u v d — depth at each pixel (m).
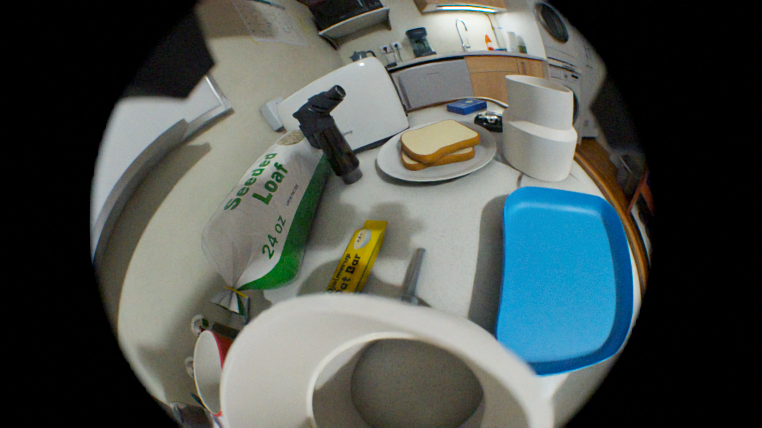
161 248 0.120
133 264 0.061
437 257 0.159
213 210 0.229
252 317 0.193
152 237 0.106
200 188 0.204
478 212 0.169
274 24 0.330
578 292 0.065
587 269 0.068
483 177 0.196
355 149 0.362
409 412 0.075
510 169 0.184
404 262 0.170
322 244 0.233
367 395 0.096
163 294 0.104
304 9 0.563
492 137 0.211
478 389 0.069
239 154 0.293
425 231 0.183
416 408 0.076
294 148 0.252
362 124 0.320
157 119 0.085
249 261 0.144
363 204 0.253
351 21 0.677
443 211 0.190
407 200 0.223
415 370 0.100
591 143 0.691
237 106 0.276
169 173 0.140
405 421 0.070
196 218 0.193
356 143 0.352
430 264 0.157
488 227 0.153
